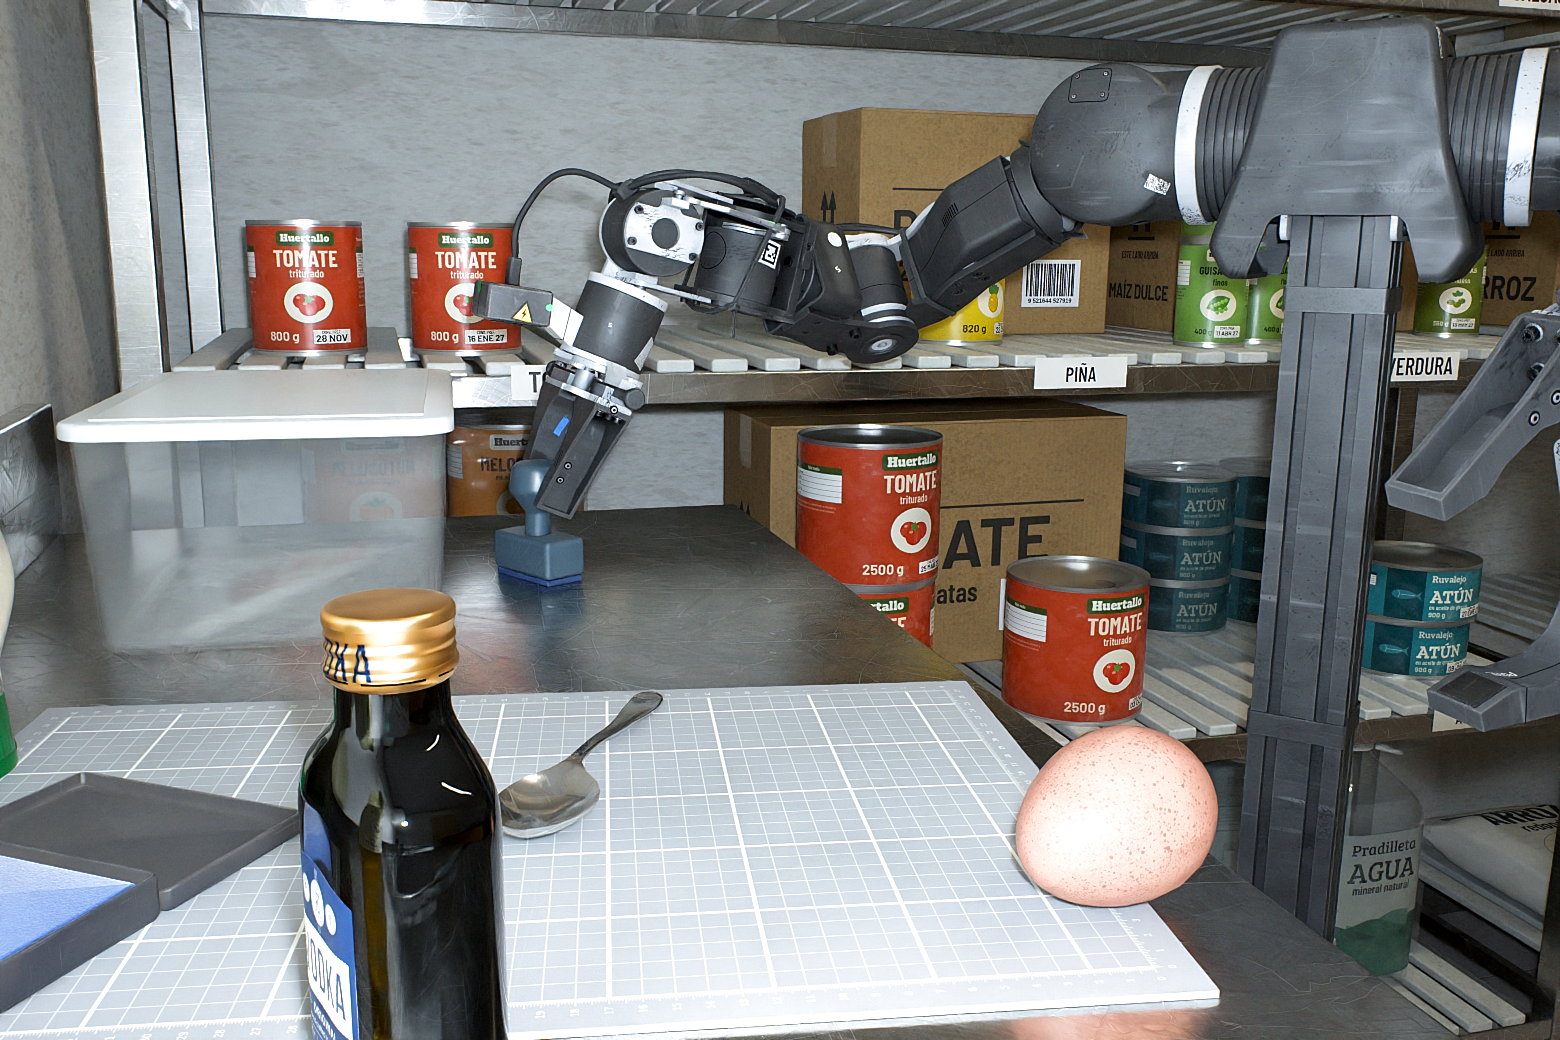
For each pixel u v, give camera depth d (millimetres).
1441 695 527
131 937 440
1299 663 912
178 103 1479
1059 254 1603
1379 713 1524
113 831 510
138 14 1053
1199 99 871
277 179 1587
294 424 723
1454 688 528
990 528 1647
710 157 1723
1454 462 497
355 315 1235
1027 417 1643
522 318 866
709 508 1168
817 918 458
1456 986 1748
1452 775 2272
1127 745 457
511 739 618
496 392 1180
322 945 330
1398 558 1652
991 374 1309
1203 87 874
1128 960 433
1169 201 902
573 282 1706
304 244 1191
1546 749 2319
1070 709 1456
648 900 469
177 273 1577
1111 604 1433
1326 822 921
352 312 1231
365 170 1612
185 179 1496
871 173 1513
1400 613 1613
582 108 1667
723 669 731
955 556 1640
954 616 1656
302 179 1594
